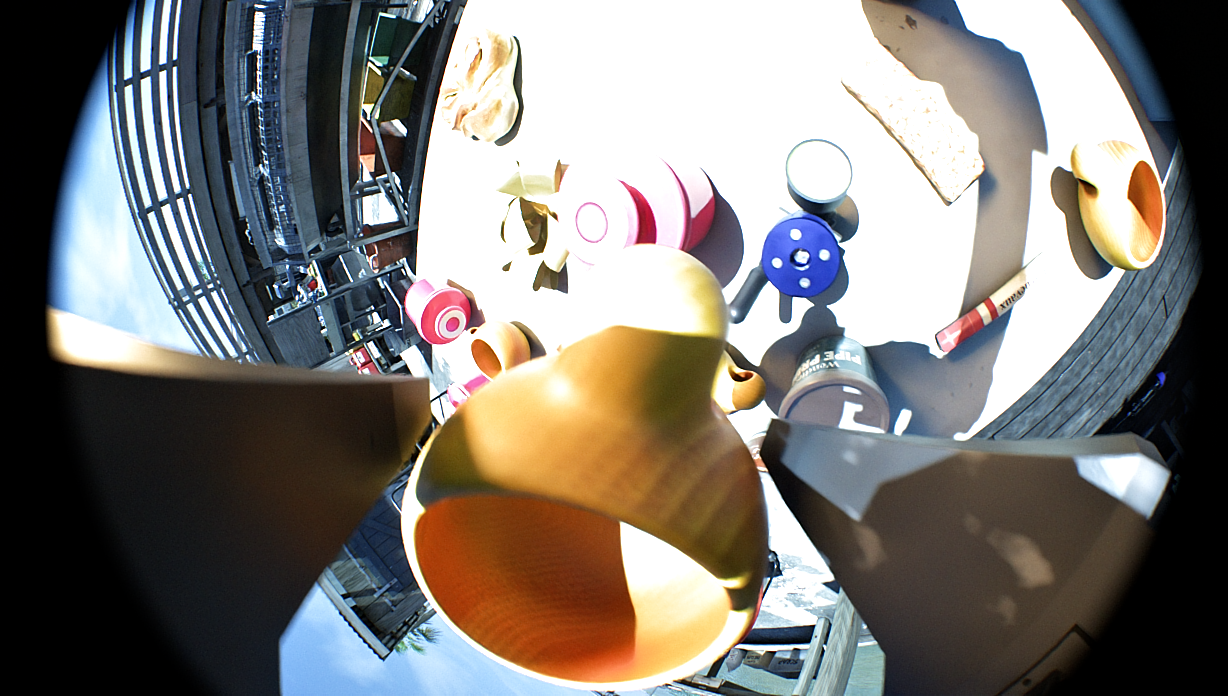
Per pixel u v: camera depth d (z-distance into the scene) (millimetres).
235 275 2885
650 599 78
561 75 276
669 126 247
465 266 489
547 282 363
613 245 186
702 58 208
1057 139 67
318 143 1181
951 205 150
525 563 86
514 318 462
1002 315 143
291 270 2257
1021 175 103
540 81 291
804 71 175
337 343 2481
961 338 160
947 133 126
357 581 1950
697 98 225
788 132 201
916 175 159
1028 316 126
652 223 190
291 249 1409
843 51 152
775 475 62
